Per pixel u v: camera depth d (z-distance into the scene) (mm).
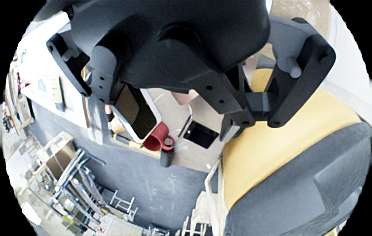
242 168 465
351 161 130
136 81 61
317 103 323
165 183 2111
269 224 212
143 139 406
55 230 2430
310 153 240
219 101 54
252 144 468
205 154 579
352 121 194
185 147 577
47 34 391
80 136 1997
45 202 1272
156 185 2202
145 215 3336
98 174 2574
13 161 1982
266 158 382
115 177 2407
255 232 230
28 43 411
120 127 519
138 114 408
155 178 2088
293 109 51
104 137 1835
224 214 964
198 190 2061
